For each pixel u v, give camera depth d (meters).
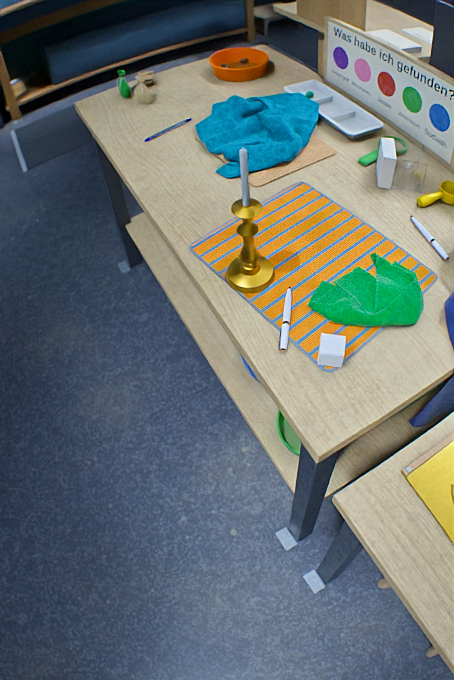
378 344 0.822
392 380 0.780
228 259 0.947
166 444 1.522
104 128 1.284
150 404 1.607
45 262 2.023
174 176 1.119
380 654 1.101
